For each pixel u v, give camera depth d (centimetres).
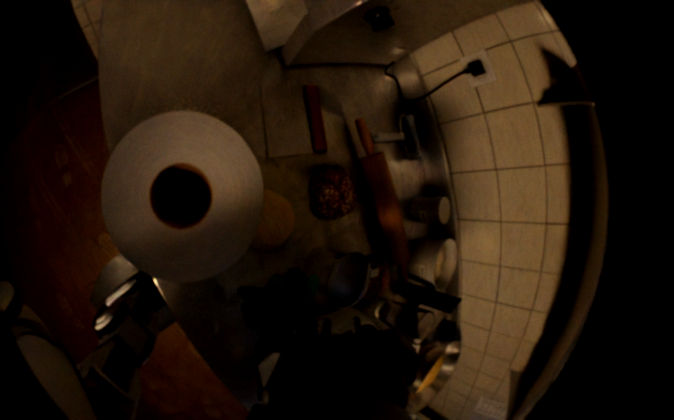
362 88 51.1
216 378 115.8
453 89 44.5
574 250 21.0
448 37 38.0
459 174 52.7
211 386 113.7
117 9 24.8
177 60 32.7
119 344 37.0
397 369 9.6
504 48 26.3
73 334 74.0
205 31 34.5
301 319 25.8
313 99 42.4
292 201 42.6
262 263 40.0
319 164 45.3
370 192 48.9
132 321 49.7
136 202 12.6
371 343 12.6
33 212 66.8
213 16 34.9
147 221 12.9
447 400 73.4
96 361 25.5
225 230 15.3
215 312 36.0
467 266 57.6
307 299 32.2
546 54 16.1
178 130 13.8
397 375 9.1
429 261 51.0
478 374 54.5
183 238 14.0
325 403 6.5
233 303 37.5
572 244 21.9
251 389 38.1
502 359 43.7
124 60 28.0
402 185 56.6
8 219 51.7
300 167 43.4
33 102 59.6
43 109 66.2
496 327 47.8
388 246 49.8
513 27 20.6
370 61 49.3
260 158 40.0
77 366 20.2
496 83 33.0
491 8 20.0
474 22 29.3
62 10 49.7
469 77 38.3
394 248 48.8
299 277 29.8
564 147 21.3
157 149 13.2
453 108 47.0
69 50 69.2
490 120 38.7
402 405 7.7
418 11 26.1
